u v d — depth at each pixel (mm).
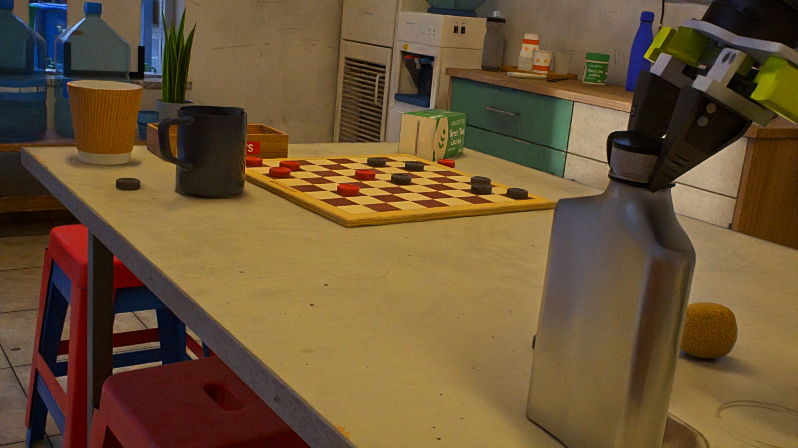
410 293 839
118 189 1133
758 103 465
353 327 740
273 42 3943
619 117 2553
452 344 724
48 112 3497
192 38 3409
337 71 4159
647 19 2846
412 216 1105
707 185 2317
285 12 3937
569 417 564
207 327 735
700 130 473
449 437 569
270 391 639
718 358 748
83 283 1593
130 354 1988
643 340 484
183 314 782
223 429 1145
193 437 1118
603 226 528
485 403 622
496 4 3623
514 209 1210
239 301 776
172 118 1076
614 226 517
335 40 4110
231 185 1134
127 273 1622
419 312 791
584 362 548
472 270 930
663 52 573
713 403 657
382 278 876
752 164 2212
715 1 500
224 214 1060
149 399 1207
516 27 3531
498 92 2992
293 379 632
